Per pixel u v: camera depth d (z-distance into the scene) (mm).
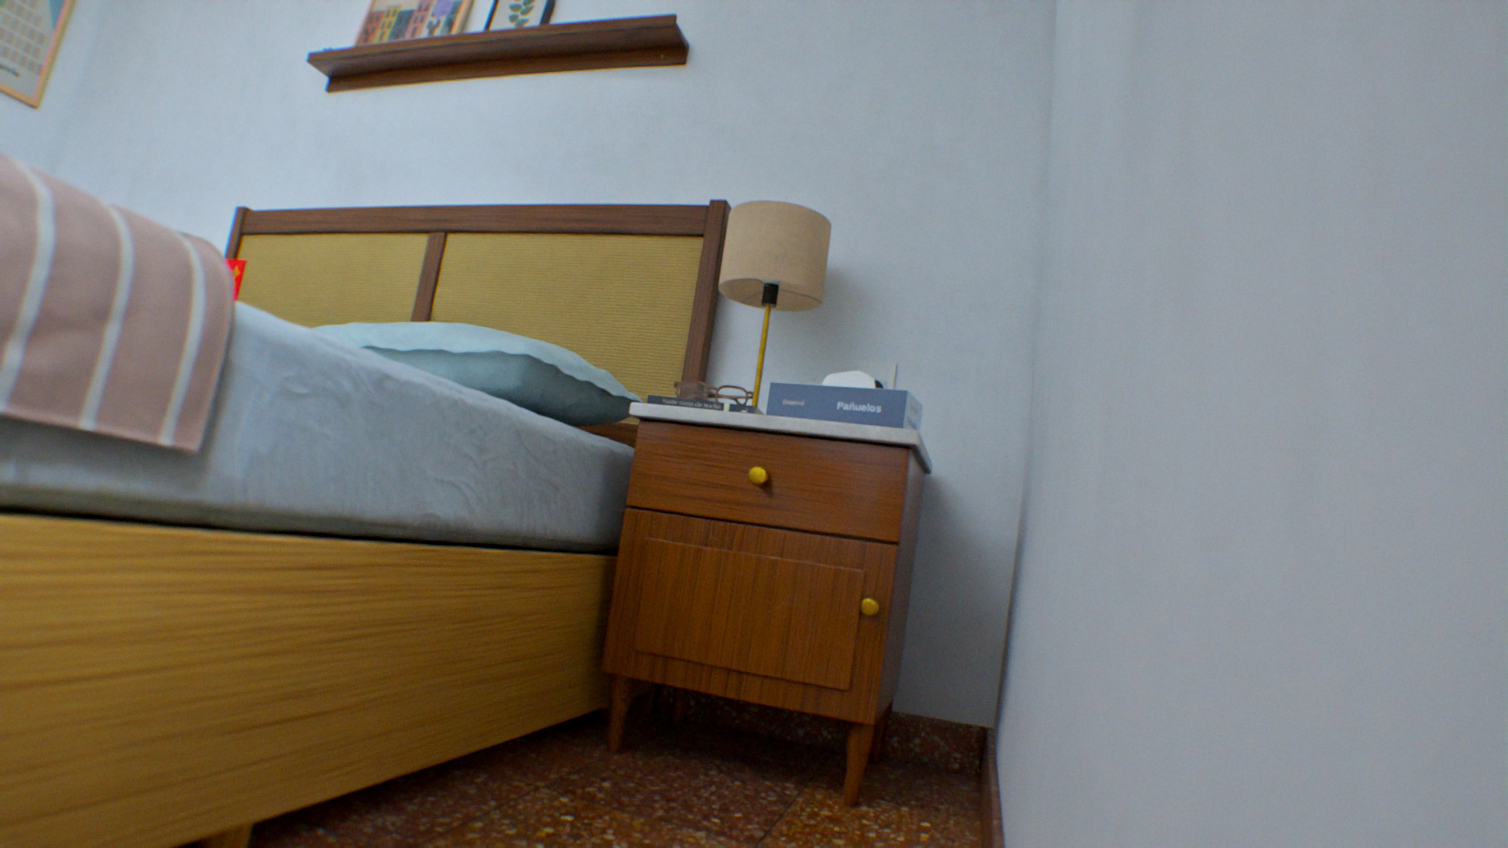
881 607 1187
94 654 533
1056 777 514
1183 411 290
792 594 1223
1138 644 322
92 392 523
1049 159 1562
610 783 1146
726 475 1283
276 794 709
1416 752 107
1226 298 243
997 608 1506
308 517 772
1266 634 179
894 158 1692
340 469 798
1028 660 883
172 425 587
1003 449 1546
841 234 1700
